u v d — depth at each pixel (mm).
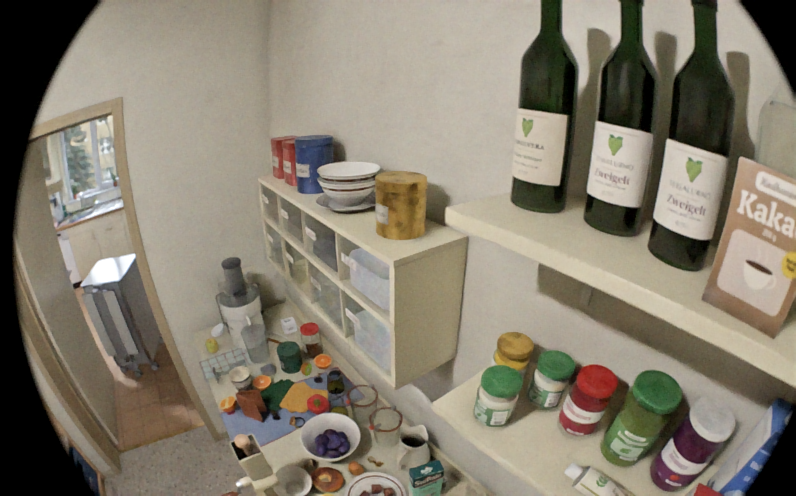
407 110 772
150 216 1269
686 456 329
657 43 344
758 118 266
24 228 993
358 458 1053
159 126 1167
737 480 251
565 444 483
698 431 317
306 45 1068
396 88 780
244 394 1123
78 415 1139
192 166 1339
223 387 1270
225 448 1800
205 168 1385
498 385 498
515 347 577
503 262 678
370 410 1258
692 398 415
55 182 2855
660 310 255
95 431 1277
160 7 932
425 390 1023
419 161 788
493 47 555
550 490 407
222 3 1115
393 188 654
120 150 1066
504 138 601
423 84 712
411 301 684
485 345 774
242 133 1446
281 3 1167
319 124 1112
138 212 1222
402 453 931
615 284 287
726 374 364
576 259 315
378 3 740
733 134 303
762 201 180
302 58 1110
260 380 1295
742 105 279
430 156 757
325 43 970
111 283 1893
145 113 1099
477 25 562
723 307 225
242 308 1410
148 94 1076
